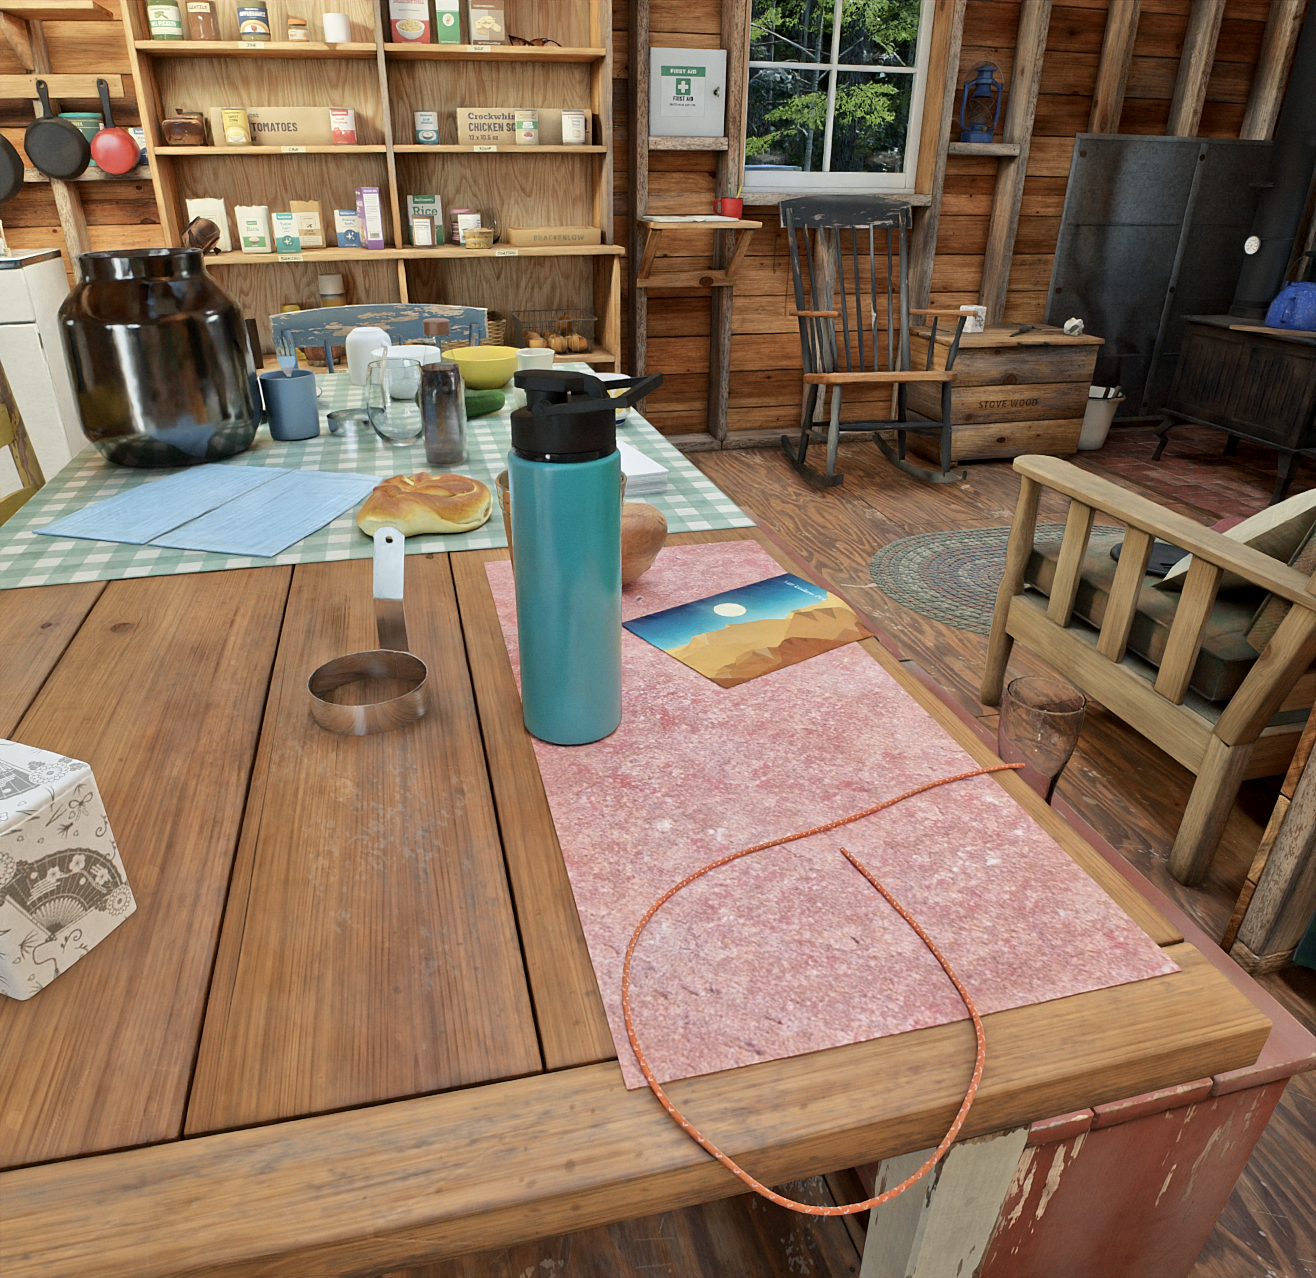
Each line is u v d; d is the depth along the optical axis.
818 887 0.545
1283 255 3.545
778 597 0.911
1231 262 4.283
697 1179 0.398
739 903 0.533
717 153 3.721
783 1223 1.103
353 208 3.385
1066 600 1.880
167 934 0.510
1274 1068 0.778
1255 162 4.086
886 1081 0.429
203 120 3.108
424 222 3.182
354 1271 0.373
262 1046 0.444
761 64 3.597
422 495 1.052
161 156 3.025
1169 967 0.488
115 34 3.111
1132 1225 0.861
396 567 0.729
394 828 0.594
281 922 0.519
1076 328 3.850
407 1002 0.469
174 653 0.807
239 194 3.280
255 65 3.119
